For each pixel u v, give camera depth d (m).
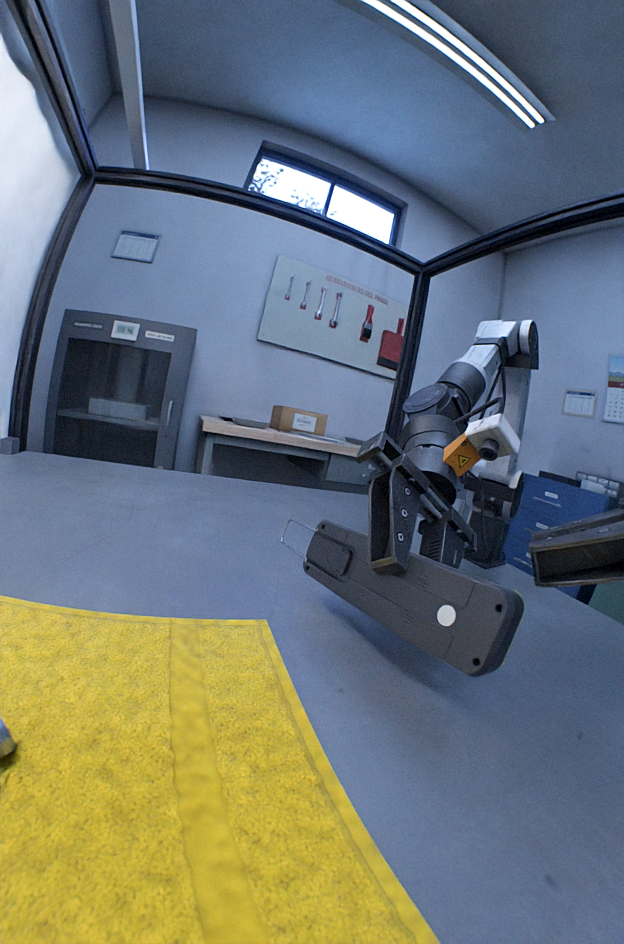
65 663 0.145
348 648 0.251
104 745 0.105
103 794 0.079
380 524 0.240
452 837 0.088
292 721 0.161
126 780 0.092
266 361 1.662
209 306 1.470
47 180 0.344
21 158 0.230
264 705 0.169
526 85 0.572
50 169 0.331
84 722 0.113
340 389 1.871
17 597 0.181
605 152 0.712
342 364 1.838
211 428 1.067
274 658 0.217
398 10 0.377
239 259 1.459
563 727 0.160
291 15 0.453
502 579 0.473
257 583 0.331
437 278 1.957
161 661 0.182
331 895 0.058
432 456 0.275
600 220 0.351
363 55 0.663
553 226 0.450
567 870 0.052
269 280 1.552
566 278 1.663
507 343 0.396
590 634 0.305
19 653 0.132
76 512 0.374
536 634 0.305
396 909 0.051
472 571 0.491
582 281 1.547
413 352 0.907
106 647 0.175
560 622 0.337
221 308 1.497
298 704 0.176
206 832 0.080
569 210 0.390
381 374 1.934
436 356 2.095
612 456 1.436
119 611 0.221
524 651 0.270
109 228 1.133
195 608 0.259
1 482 0.377
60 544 0.284
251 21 0.475
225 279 1.462
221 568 0.345
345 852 0.081
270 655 0.219
